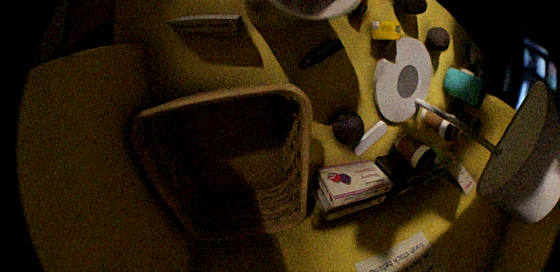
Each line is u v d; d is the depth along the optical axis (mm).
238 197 324
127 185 121
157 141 175
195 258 247
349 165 369
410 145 334
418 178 360
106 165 91
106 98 89
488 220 265
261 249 284
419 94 305
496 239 197
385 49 238
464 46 273
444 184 430
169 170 196
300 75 240
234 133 258
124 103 121
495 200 92
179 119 217
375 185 316
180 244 211
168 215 201
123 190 112
